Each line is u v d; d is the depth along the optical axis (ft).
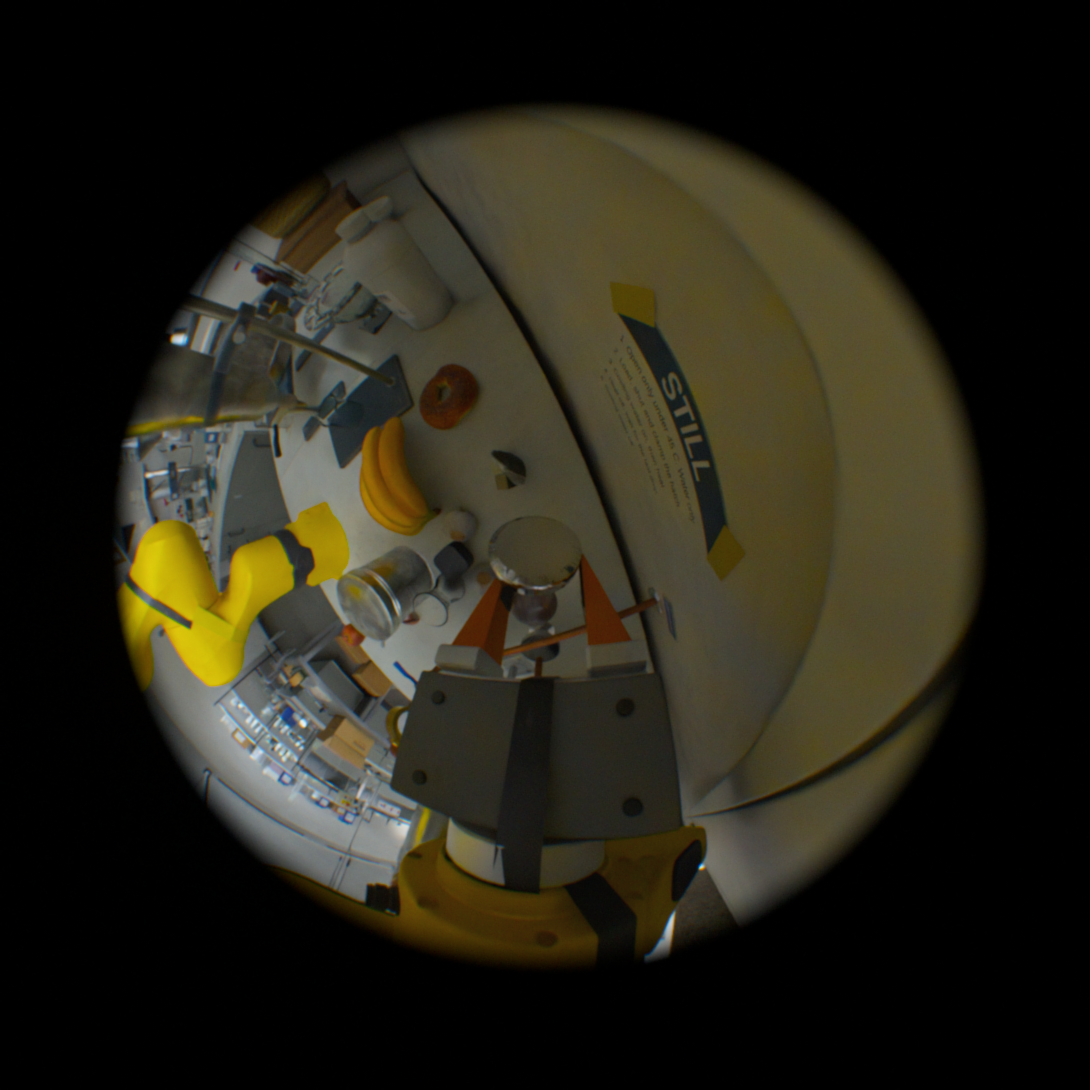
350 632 1.166
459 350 0.825
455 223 0.528
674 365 0.218
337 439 0.897
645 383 0.312
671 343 0.199
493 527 1.086
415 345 0.798
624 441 0.558
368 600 0.732
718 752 0.443
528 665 1.328
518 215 0.171
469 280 0.672
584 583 0.395
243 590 0.378
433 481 1.023
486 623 0.352
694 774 0.893
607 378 0.442
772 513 0.176
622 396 0.425
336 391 0.796
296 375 0.738
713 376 0.172
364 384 0.810
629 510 0.847
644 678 0.212
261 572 0.495
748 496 0.210
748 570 0.251
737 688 0.325
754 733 0.238
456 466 1.002
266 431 1.246
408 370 0.843
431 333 0.781
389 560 0.927
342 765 3.421
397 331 0.755
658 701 0.185
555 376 0.961
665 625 0.906
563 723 0.189
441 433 0.954
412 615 1.266
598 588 0.378
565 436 0.959
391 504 0.796
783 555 0.172
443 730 0.187
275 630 6.182
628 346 0.286
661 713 0.173
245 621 0.358
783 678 0.177
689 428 0.267
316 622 5.329
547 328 0.624
